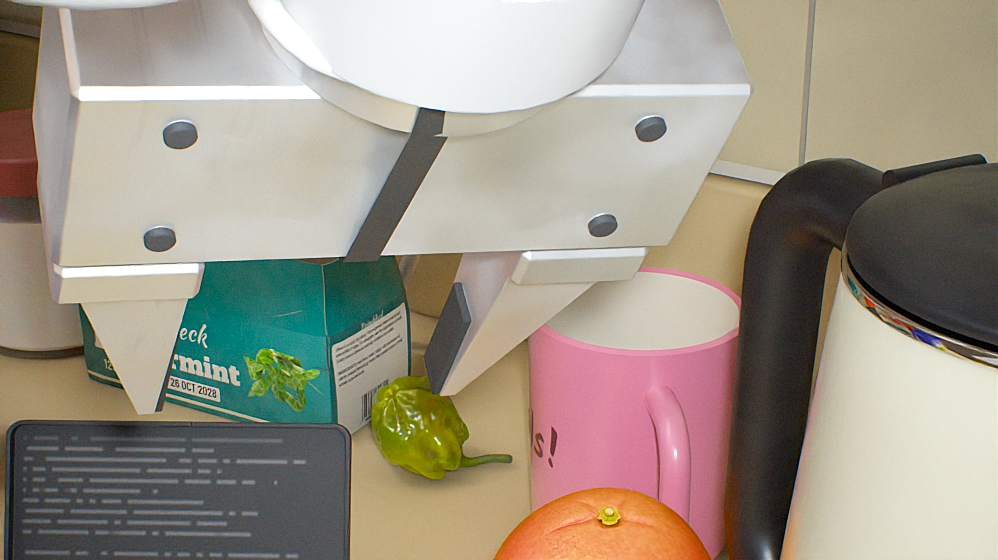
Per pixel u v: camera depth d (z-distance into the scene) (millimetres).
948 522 401
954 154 762
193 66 331
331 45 312
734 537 578
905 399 405
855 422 421
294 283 787
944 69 753
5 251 862
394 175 346
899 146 775
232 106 332
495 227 382
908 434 405
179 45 333
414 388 762
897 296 404
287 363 798
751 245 539
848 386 424
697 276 727
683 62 363
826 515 434
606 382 670
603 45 321
